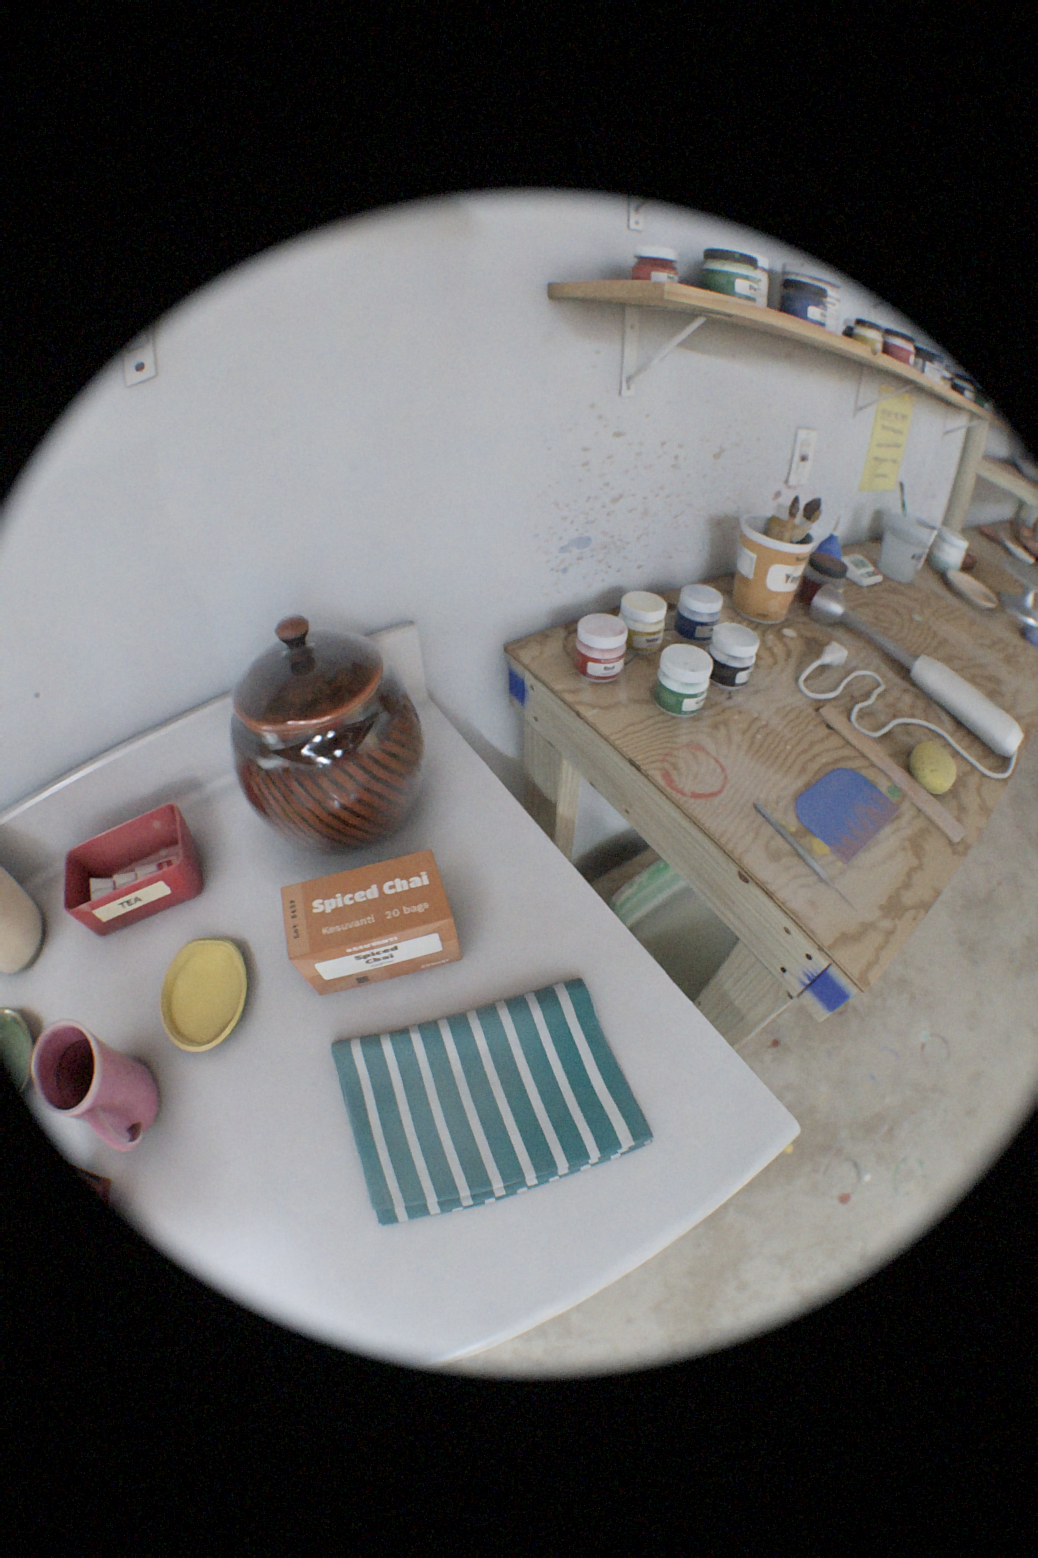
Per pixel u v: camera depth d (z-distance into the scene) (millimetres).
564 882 498
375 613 583
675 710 615
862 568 920
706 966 1113
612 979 434
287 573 491
